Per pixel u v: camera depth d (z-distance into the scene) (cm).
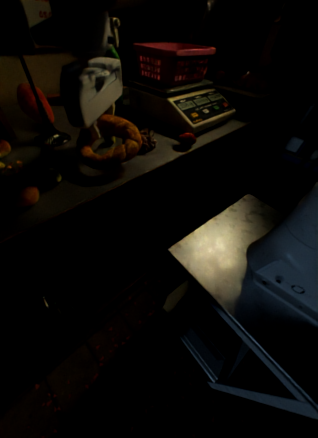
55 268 57.6
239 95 69.4
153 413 72.3
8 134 50.6
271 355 32.5
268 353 32.6
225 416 72.7
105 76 33.5
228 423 71.5
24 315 46.2
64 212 33.8
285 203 163.2
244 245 48.4
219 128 64.0
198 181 75.1
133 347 86.4
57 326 62.3
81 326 75.9
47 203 34.8
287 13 68.0
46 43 29.7
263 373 82.3
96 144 51.7
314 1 173.1
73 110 31.1
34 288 41.9
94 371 79.9
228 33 123.2
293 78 174.5
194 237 49.4
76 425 69.2
